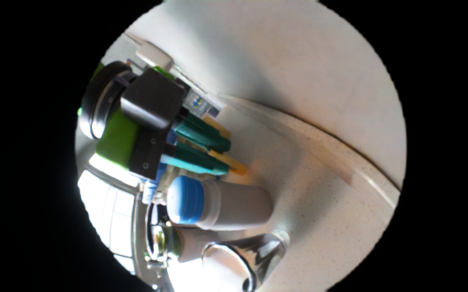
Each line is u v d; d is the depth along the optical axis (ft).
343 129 0.180
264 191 0.428
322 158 0.303
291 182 0.399
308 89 0.185
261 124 0.654
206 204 0.220
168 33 0.250
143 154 0.167
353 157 0.167
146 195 0.385
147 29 0.221
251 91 0.450
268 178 0.474
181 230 0.347
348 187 0.240
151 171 0.175
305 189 0.350
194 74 0.981
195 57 0.447
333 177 0.295
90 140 1.862
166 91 0.166
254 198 0.338
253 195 0.346
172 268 0.518
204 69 0.583
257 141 0.615
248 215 0.291
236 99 0.658
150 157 0.179
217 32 0.172
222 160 0.449
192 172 0.469
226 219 0.239
